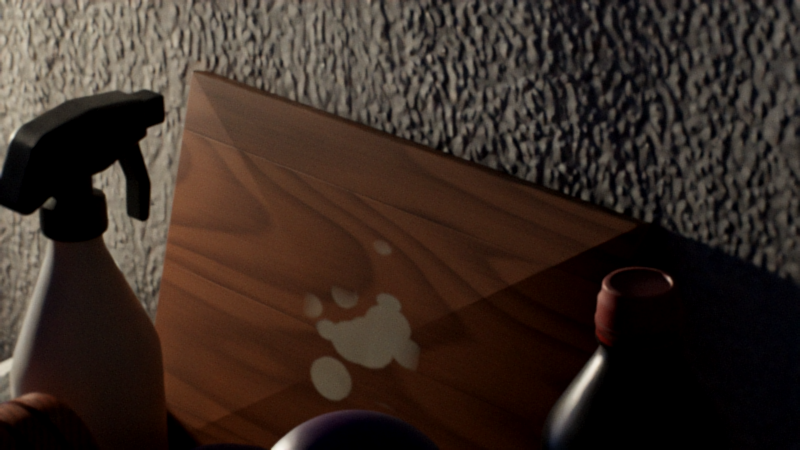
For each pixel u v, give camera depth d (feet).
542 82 3.093
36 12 3.969
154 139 3.826
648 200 3.031
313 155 3.433
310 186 3.442
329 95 3.437
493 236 3.185
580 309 3.081
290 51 3.474
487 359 3.208
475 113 3.213
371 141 3.343
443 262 3.256
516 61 3.114
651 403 2.625
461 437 3.254
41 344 3.410
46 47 3.981
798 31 2.743
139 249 3.959
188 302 3.664
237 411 3.596
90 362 3.430
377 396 3.370
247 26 3.535
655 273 2.662
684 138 2.948
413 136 3.329
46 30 3.964
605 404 2.637
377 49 3.316
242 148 3.546
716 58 2.862
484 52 3.152
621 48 2.974
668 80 2.936
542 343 3.133
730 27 2.827
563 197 3.098
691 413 2.648
